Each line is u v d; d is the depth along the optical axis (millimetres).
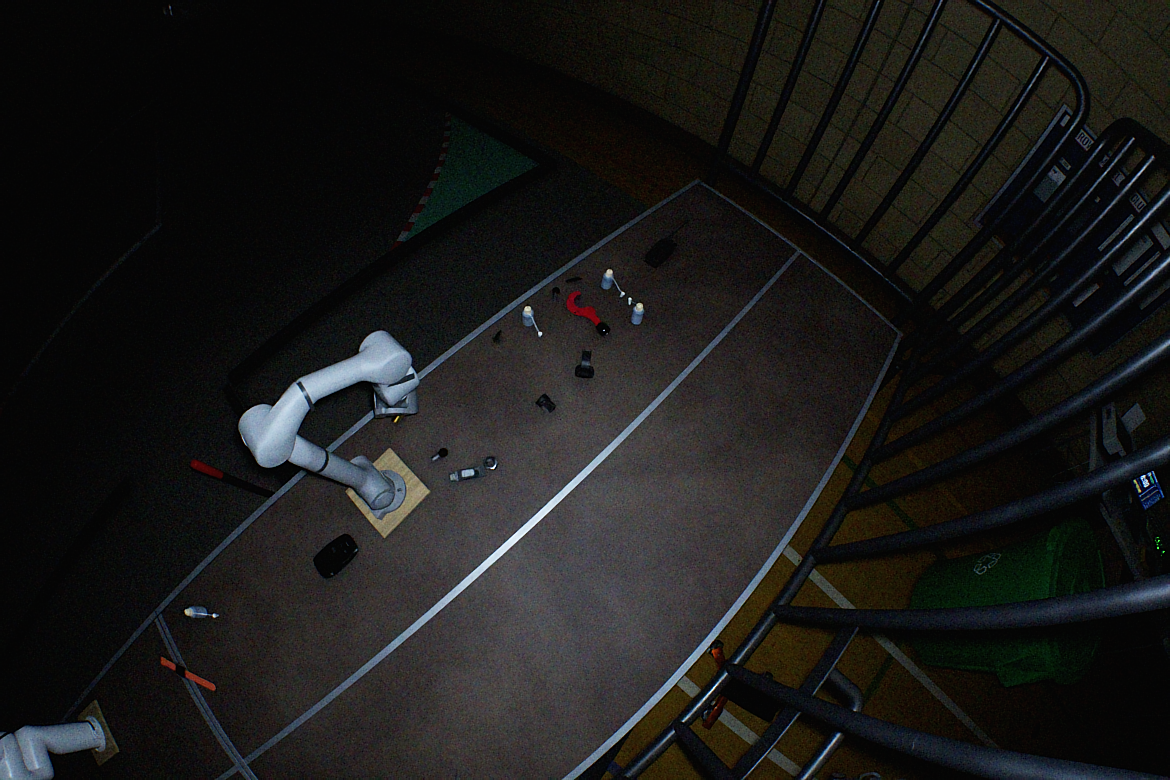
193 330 2003
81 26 2894
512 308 1169
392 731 669
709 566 877
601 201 2553
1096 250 1008
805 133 2130
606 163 2765
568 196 2562
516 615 815
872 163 1927
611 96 3011
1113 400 1197
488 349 1107
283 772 569
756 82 2122
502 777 642
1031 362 431
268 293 2139
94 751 380
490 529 898
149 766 447
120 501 1468
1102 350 1180
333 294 2055
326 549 831
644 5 2201
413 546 868
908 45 1285
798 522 924
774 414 1057
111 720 474
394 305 2118
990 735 1058
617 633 805
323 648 738
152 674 601
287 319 2057
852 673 1363
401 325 2062
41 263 2386
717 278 1262
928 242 1935
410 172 2659
